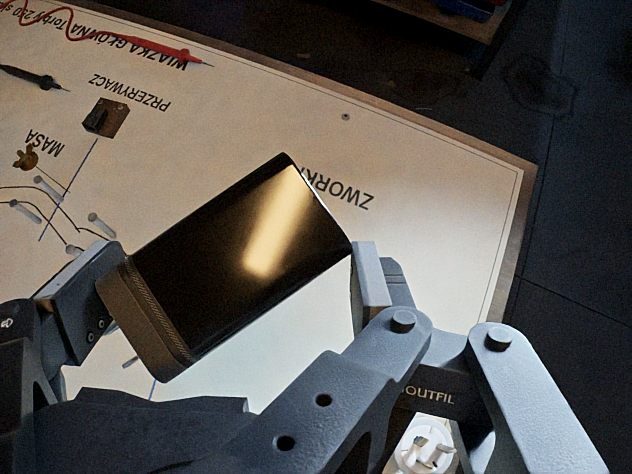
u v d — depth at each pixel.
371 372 0.060
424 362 0.076
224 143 0.363
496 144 1.356
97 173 0.345
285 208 0.108
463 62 1.489
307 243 0.107
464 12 1.317
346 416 0.052
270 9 1.531
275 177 0.109
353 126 0.378
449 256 0.336
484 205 0.356
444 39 1.529
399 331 0.077
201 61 0.386
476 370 0.070
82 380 0.282
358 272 0.100
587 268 1.208
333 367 0.061
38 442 0.052
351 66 1.441
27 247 0.316
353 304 0.112
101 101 0.359
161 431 0.056
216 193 0.344
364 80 1.420
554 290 1.174
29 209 0.328
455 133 0.384
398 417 0.080
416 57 1.480
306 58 1.442
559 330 1.129
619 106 1.479
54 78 0.382
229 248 0.106
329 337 0.306
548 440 0.052
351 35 1.501
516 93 1.451
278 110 0.380
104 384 0.282
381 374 0.060
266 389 0.290
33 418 0.056
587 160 1.363
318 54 1.453
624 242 1.251
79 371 0.284
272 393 0.289
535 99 1.449
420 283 0.326
